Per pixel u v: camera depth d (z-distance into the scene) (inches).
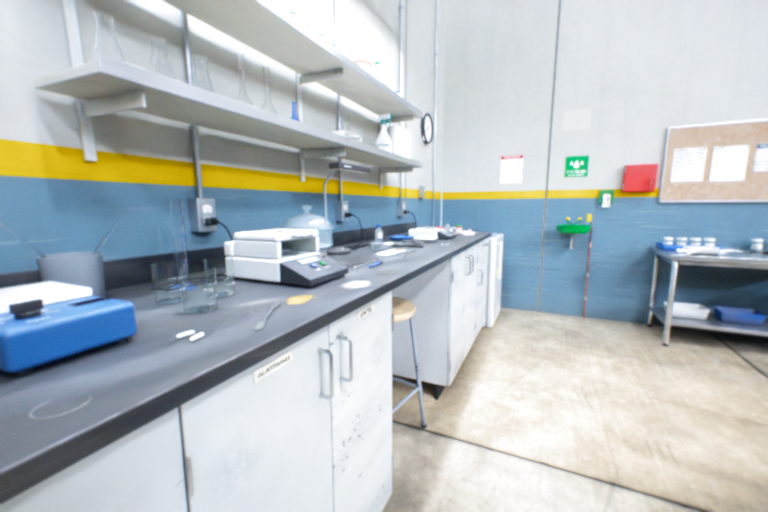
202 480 20.76
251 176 56.15
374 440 42.69
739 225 115.48
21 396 17.00
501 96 139.67
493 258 118.29
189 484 19.73
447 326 75.90
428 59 129.15
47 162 33.63
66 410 15.80
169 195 44.31
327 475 33.35
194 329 25.85
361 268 50.48
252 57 55.01
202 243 48.90
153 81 30.95
